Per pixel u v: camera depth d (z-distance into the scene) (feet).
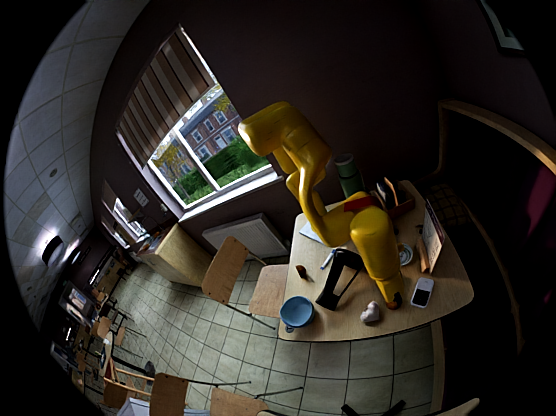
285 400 1.732
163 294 7.296
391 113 2.501
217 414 0.886
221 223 5.440
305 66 2.304
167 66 2.416
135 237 9.921
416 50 1.494
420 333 1.808
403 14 1.036
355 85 2.355
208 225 5.685
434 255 1.047
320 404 1.439
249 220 4.680
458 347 0.610
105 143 4.002
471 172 1.634
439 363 0.803
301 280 2.038
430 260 1.161
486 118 0.827
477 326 0.587
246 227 4.831
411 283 1.242
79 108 1.854
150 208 5.975
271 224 4.867
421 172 3.069
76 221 7.060
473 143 1.375
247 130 1.077
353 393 1.435
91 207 9.631
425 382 0.803
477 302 0.834
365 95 2.428
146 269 12.093
